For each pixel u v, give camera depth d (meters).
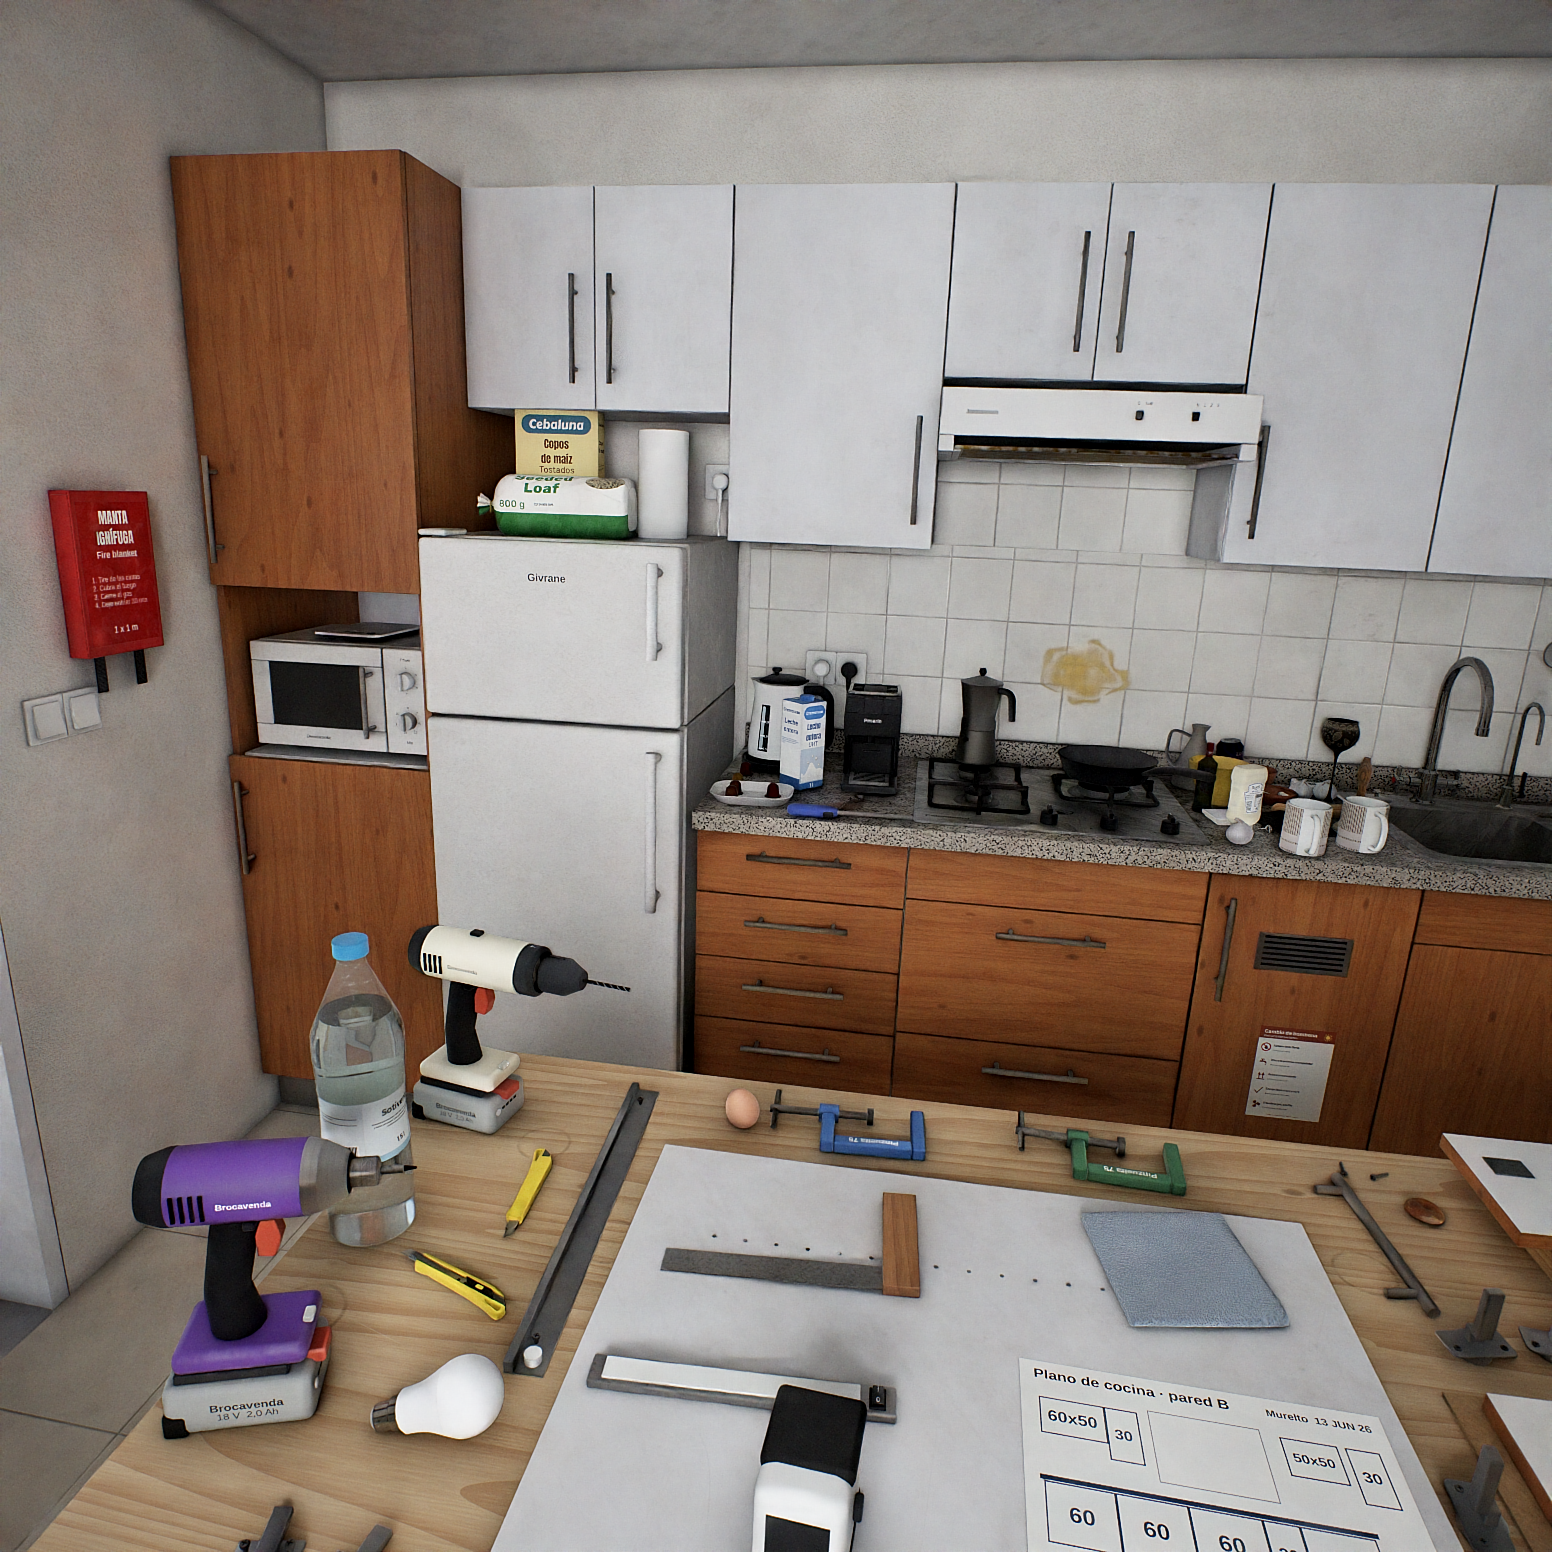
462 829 2.191
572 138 2.400
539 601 2.035
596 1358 0.868
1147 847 1.990
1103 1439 0.815
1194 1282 0.977
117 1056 2.041
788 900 2.178
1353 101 2.137
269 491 2.130
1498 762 2.418
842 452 2.169
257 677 2.326
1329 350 1.976
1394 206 1.898
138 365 1.961
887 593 2.546
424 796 2.252
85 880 1.930
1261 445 2.009
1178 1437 0.818
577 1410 0.827
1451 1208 1.131
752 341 2.141
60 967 1.885
